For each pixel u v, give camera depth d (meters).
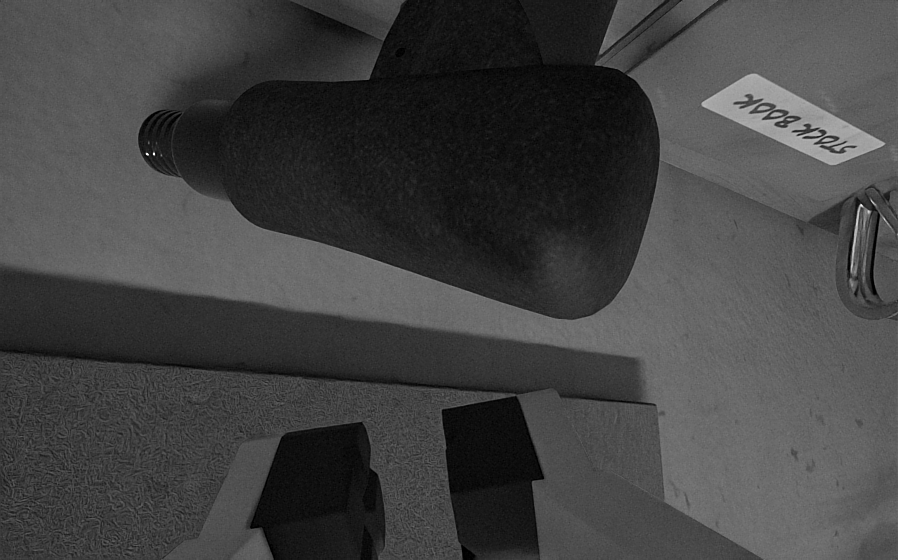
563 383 0.282
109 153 0.193
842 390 0.441
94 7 0.202
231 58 0.226
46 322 0.172
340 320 0.225
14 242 0.172
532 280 0.103
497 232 0.102
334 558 0.054
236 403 0.181
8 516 0.145
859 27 0.211
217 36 0.225
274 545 0.053
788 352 0.409
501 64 0.119
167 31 0.214
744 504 0.338
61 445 0.154
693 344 0.349
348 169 0.122
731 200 0.417
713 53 0.226
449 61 0.125
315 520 0.052
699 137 0.288
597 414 0.268
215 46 0.223
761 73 0.238
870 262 0.396
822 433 0.408
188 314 0.194
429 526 0.207
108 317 0.181
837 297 0.475
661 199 0.368
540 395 0.065
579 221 0.096
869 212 0.393
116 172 0.193
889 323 0.522
